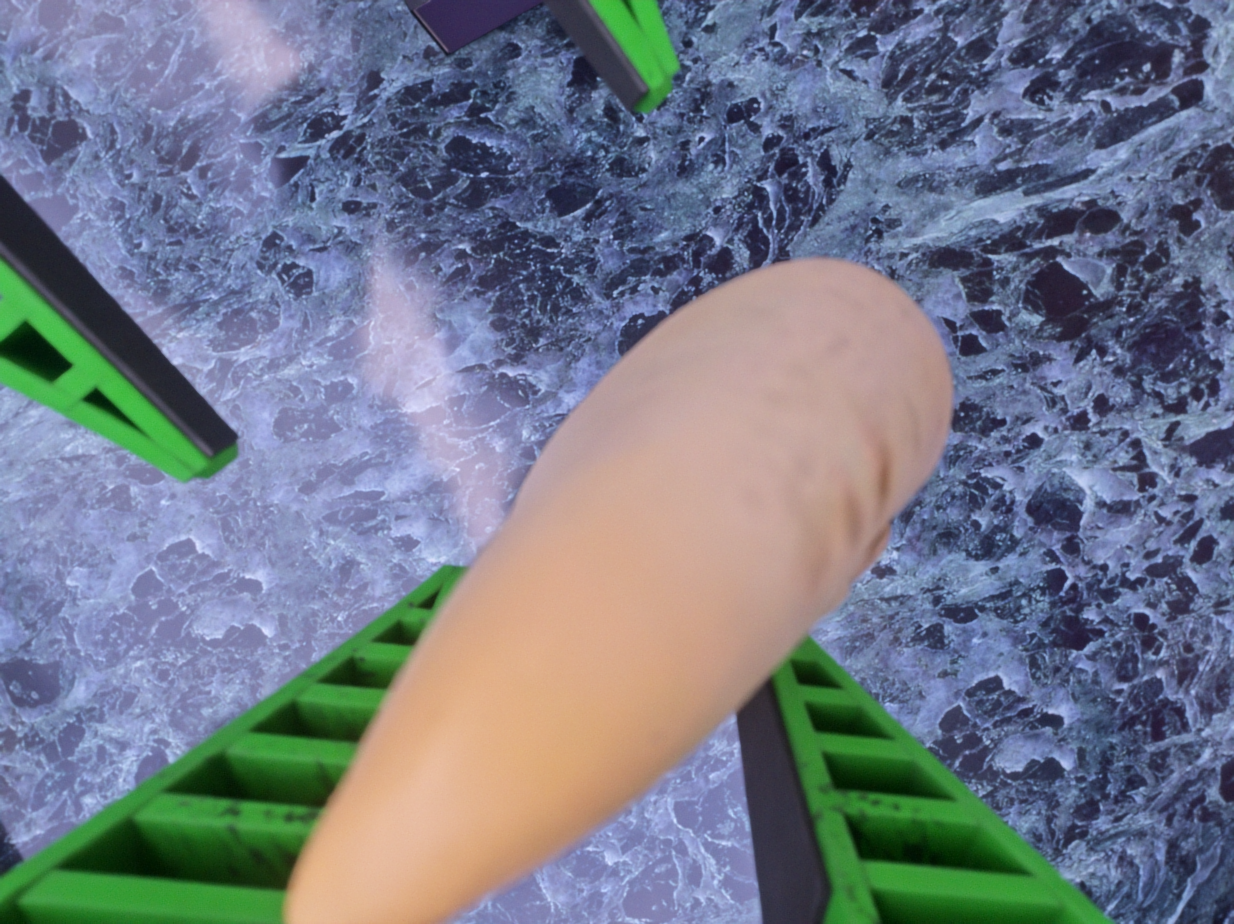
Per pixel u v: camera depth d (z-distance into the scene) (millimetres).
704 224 463
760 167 461
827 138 461
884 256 466
